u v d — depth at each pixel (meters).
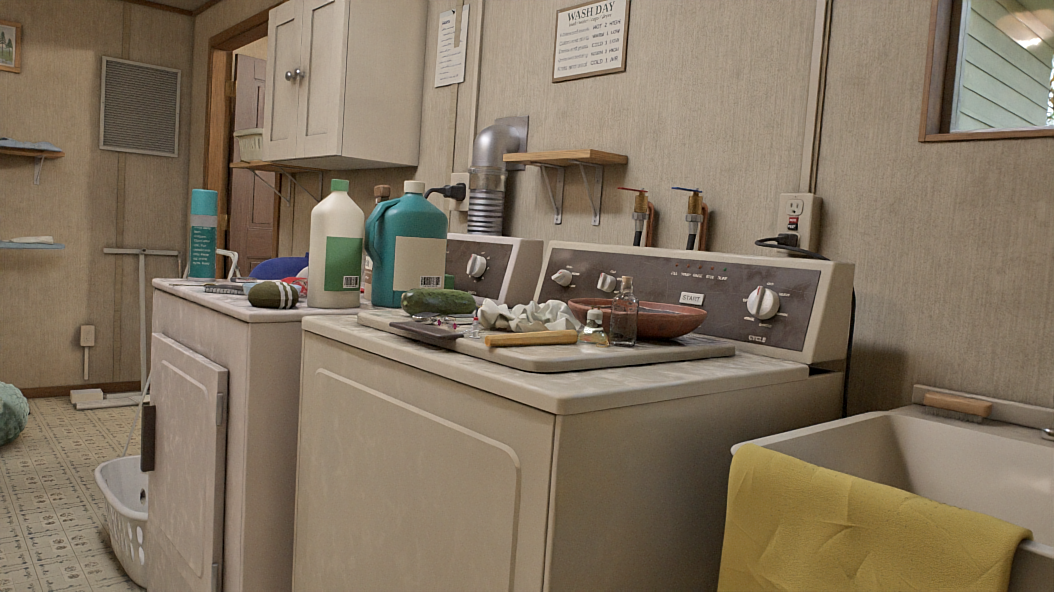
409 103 2.418
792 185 1.436
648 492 0.915
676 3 1.650
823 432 1.016
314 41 2.410
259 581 1.381
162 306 1.766
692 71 1.617
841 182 1.360
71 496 2.712
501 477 0.876
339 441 1.197
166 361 1.653
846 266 1.195
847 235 1.352
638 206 1.652
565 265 1.619
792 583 0.797
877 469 1.136
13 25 3.780
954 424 1.107
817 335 1.159
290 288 1.397
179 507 1.568
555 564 0.819
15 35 3.793
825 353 1.179
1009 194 1.150
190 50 4.381
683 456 0.955
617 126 1.786
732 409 1.019
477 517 0.912
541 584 0.827
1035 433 1.081
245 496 1.347
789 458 0.822
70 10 3.957
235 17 3.830
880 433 1.138
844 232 1.356
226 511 1.418
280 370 1.365
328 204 1.430
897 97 1.282
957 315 1.208
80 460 3.106
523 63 2.054
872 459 1.123
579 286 1.570
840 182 1.362
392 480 1.069
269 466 1.371
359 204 2.781
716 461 1.007
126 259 4.276
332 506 1.217
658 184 1.690
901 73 1.276
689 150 1.623
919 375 1.254
